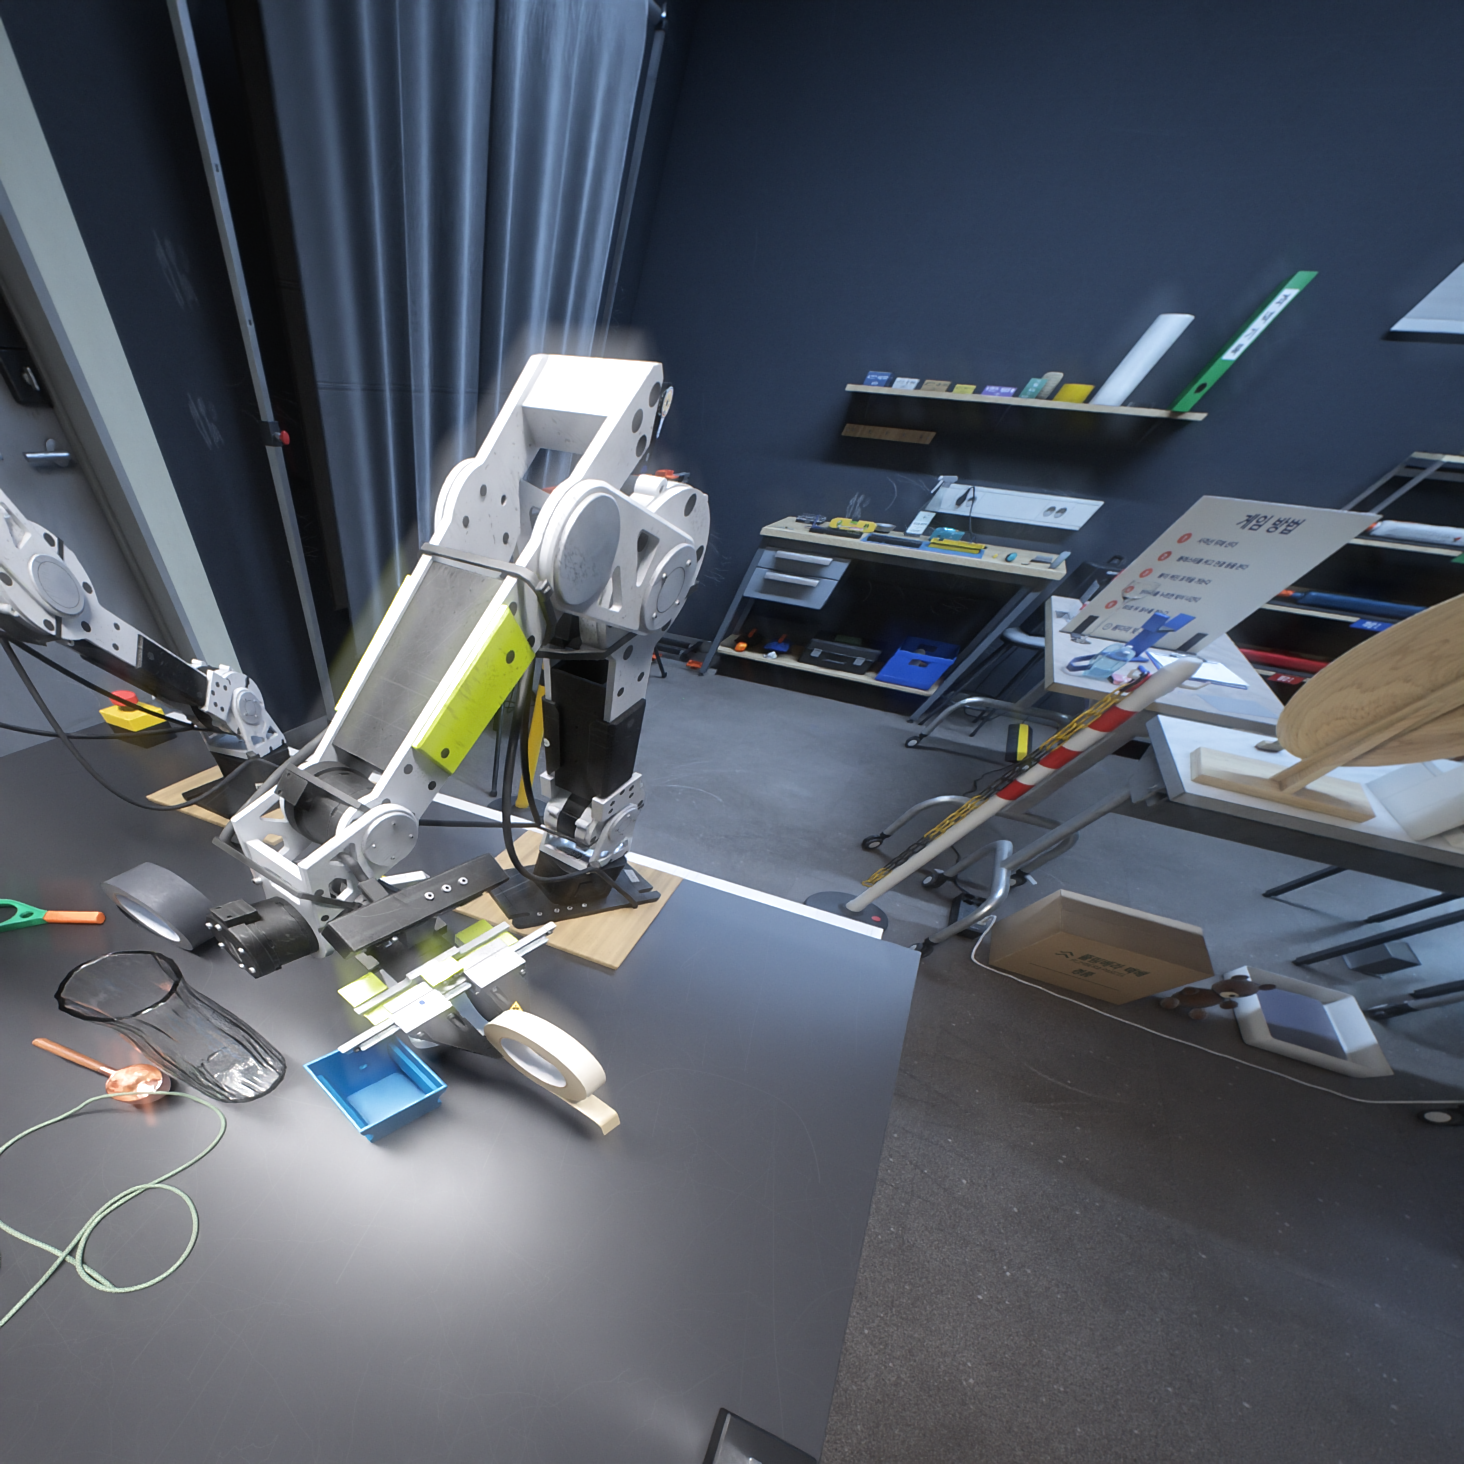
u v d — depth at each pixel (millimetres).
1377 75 1433
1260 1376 962
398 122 1160
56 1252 355
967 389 2062
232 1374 321
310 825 281
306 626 1983
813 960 582
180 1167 396
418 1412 314
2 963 516
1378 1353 997
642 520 219
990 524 2393
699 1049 496
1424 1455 900
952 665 2823
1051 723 2878
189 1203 380
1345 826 951
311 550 1817
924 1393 917
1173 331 1787
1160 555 1475
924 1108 1286
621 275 2165
